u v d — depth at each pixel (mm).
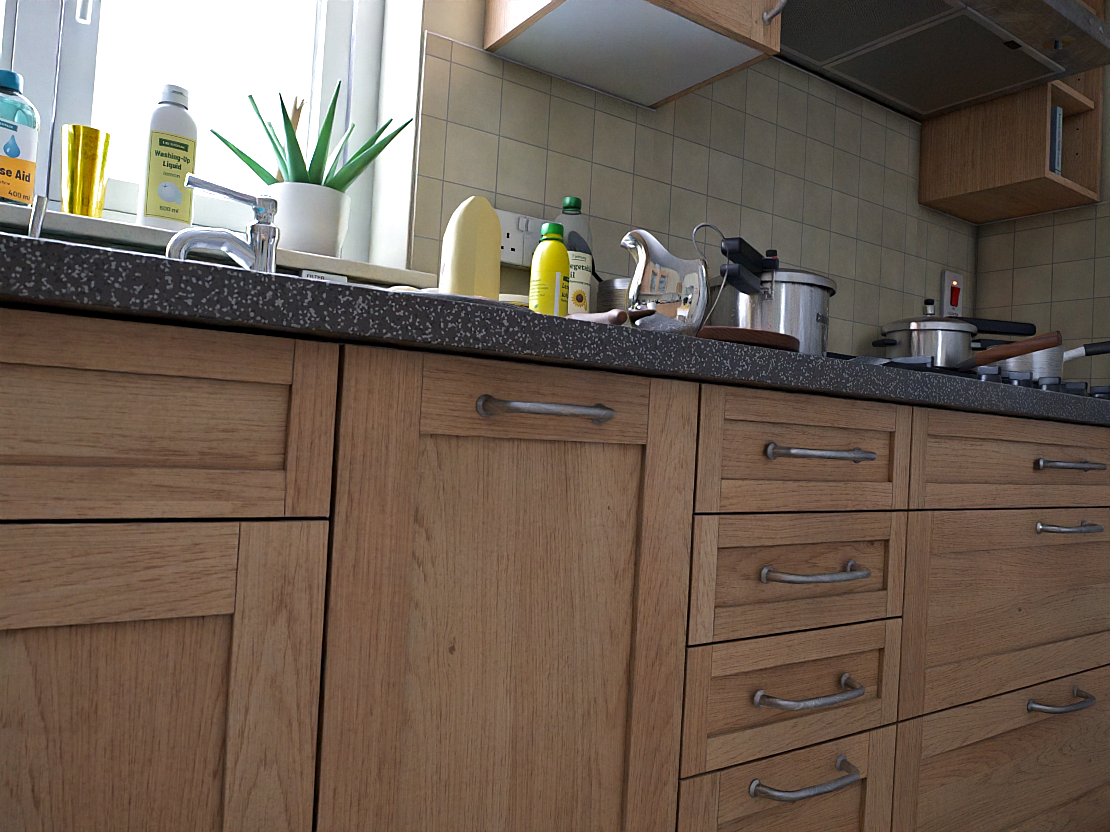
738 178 1724
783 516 959
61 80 1196
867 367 984
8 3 1154
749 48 1323
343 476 661
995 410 1168
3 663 539
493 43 1356
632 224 1565
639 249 905
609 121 1531
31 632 548
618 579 832
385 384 681
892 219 2032
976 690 1206
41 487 544
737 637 918
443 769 723
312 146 1431
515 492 762
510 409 710
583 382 795
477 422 730
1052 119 1947
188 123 1144
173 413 597
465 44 1359
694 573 880
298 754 643
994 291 2199
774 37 1324
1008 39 1643
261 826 627
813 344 1465
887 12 1572
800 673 992
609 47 1348
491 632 749
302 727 644
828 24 1631
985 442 1225
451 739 727
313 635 649
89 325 559
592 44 1341
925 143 2088
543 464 779
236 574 617
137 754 585
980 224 2241
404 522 691
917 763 1122
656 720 852
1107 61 1717
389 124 1410
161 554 586
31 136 1062
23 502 538
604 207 1527
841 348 1923
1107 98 1995
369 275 1249
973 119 1983
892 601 1083
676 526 864
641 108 1574
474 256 1012
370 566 675
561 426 781
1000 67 1765
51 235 1040
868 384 985
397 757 690
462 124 1359
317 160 1246
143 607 580
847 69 1822
